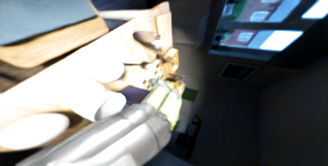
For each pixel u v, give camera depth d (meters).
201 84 2.739
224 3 1.163
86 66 0.237
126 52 0.329
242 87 2.520
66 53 0.746
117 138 0.067
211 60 2.091
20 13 0.284
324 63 1.297
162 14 0.424
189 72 2.803
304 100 1.346
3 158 0.692
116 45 0.286
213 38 1.594
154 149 0.089
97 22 0.481
